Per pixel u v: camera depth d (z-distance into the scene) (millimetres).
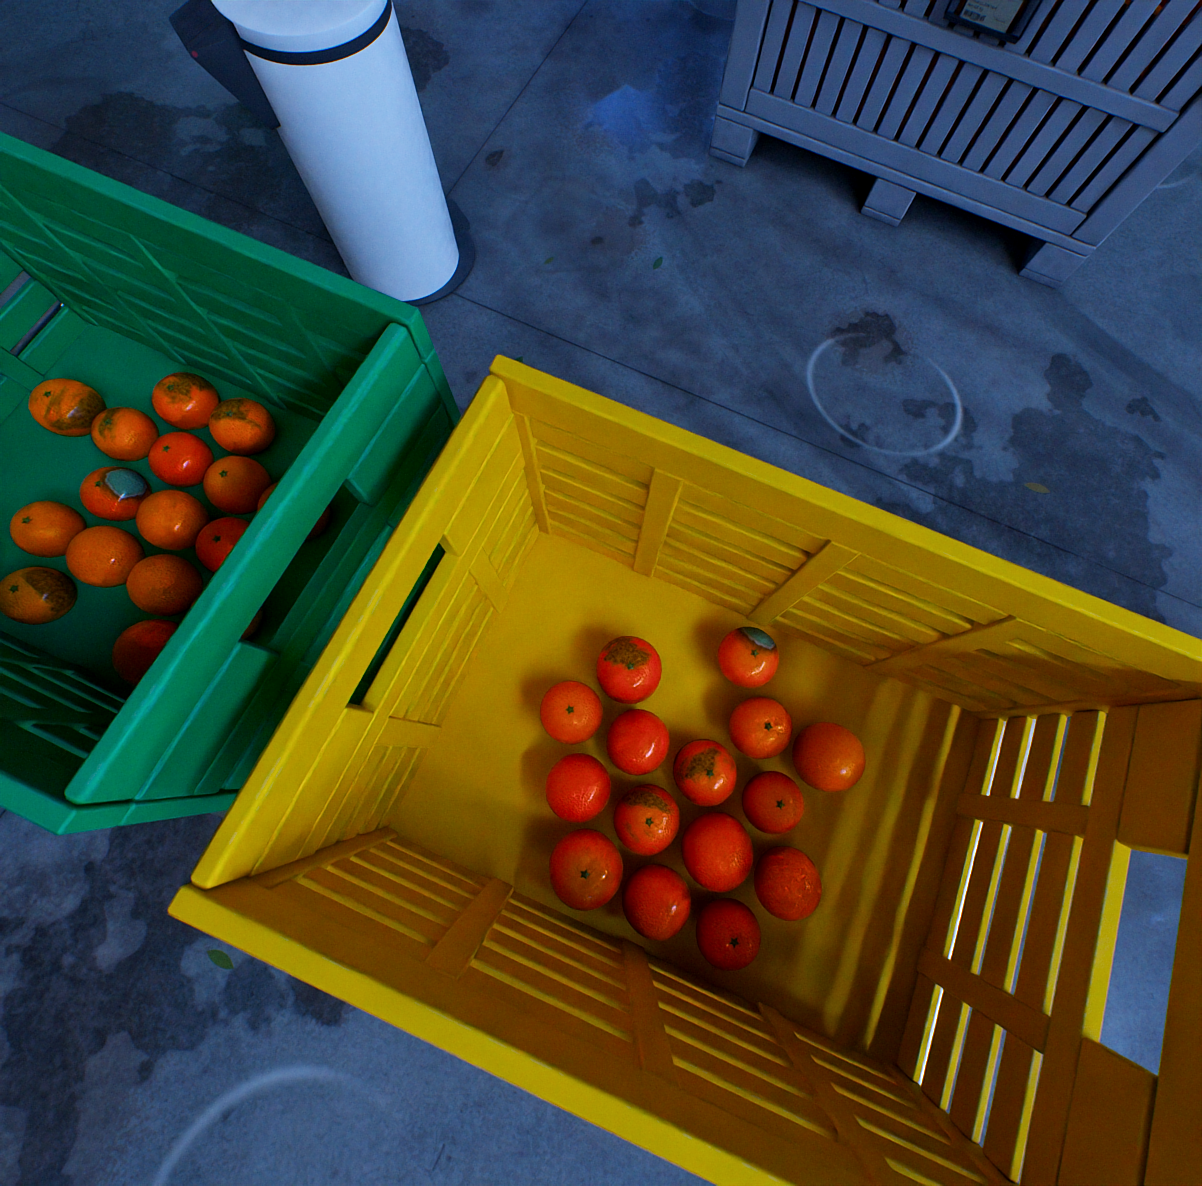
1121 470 1494
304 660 402
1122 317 1629
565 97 1750
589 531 528
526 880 493
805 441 1471
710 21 1873
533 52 1795
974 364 1561
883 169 1555
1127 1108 294
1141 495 1477
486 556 439
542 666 542
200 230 356
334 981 253
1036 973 379
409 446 405
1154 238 1715
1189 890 308
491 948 360
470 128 1698
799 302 1587
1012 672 432
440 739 520
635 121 1738
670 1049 322
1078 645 358
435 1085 1066
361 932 297
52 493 564
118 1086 1042
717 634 559
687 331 1543
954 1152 356
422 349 370
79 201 383
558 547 575
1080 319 1620
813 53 1403
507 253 1583
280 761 278
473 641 519
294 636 373
